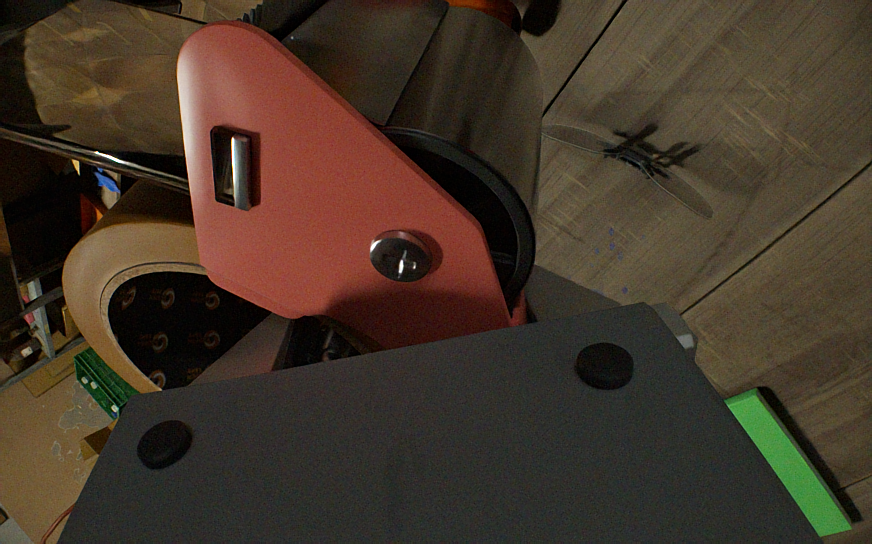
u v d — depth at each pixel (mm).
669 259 364
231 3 1406
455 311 86
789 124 285
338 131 64
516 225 73
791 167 295
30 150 1991
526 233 73
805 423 366
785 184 301
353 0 88
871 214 282
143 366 136
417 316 88
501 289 82
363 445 50
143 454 51
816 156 285
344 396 57
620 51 314
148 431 54
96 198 1965
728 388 387
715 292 357
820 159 284
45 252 2363
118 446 55
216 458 52
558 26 326
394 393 56
